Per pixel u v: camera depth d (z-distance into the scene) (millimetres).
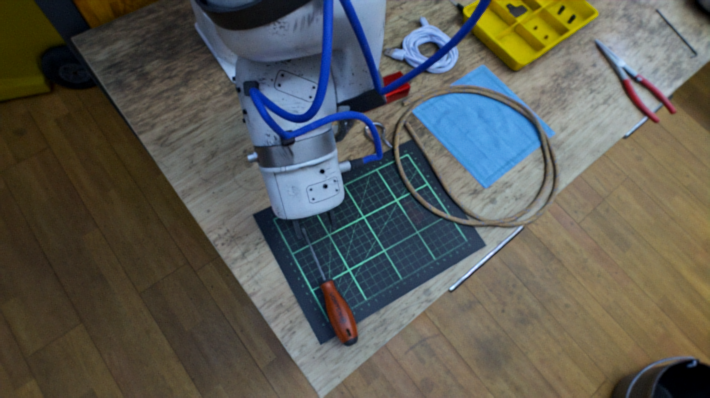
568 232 1544
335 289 453
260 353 1267
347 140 552
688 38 706
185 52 580
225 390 1217
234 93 562
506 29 637
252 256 477
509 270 1460
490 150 569
